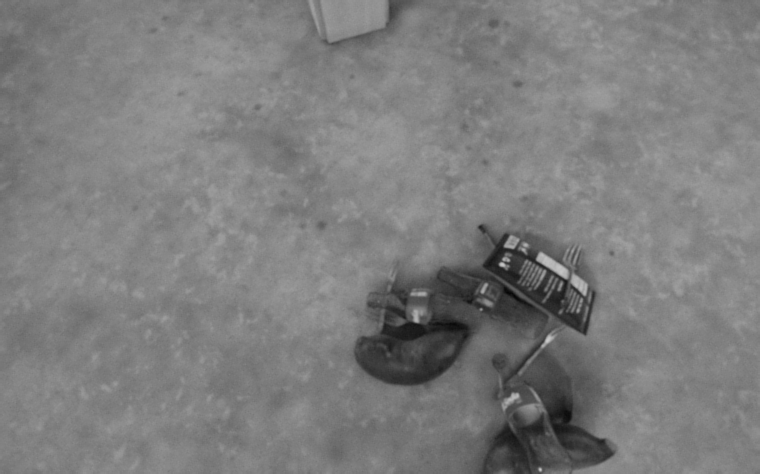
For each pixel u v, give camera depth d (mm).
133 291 632
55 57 770
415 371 528
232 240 657
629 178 687
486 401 581
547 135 713
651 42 774
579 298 563
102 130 721
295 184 687
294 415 576
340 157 702
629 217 666
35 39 783
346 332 611
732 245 650
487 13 798
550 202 675
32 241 658
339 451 562
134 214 671
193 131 719
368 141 711
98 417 577
